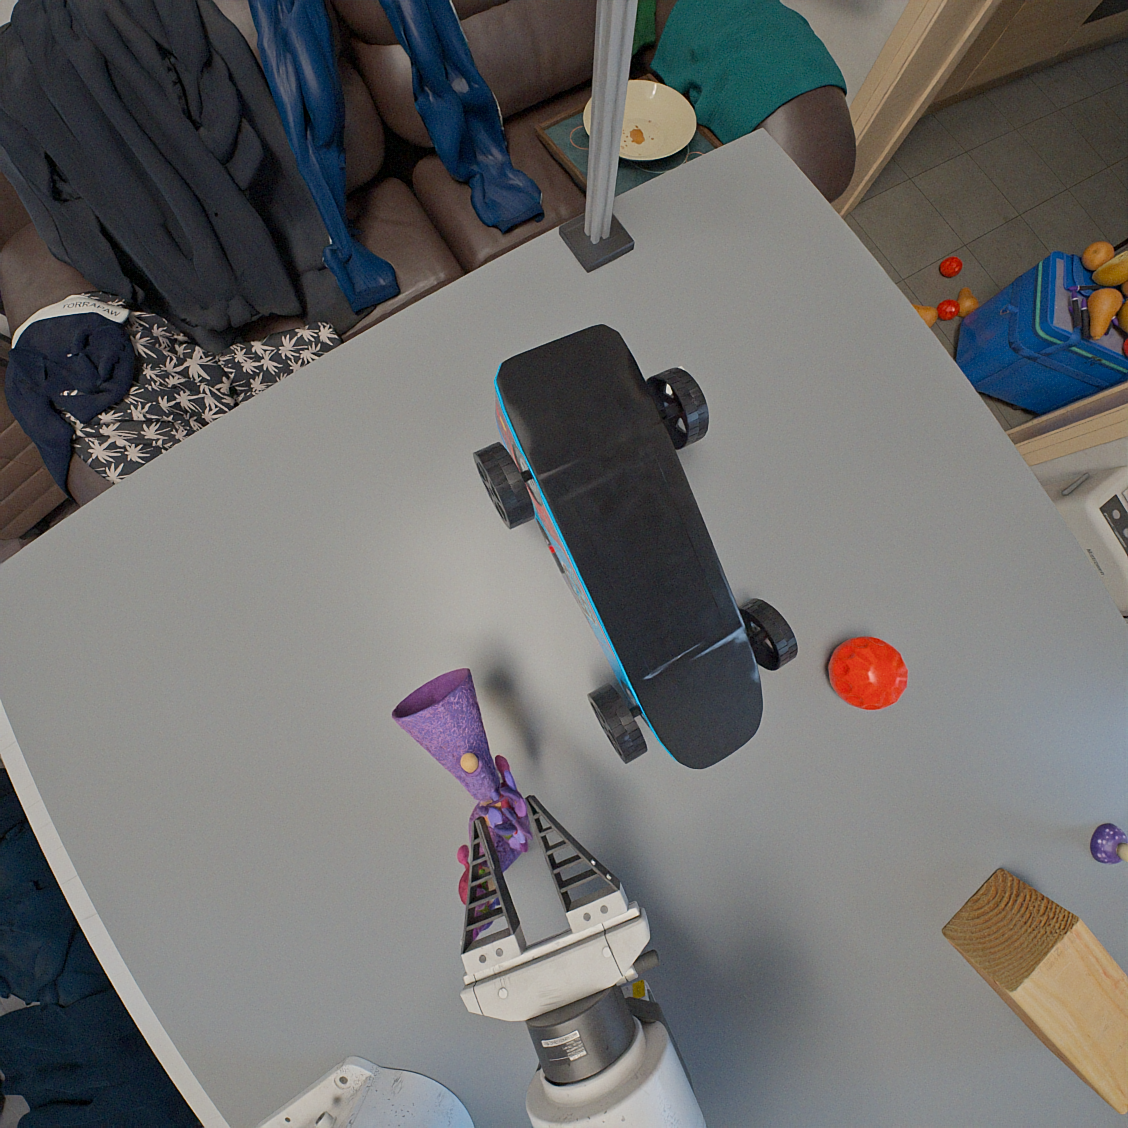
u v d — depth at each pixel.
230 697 0.429
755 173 0.505
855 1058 0.382
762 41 0.776
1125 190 1.483
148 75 0.581
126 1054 0.768
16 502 1.112
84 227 0.676
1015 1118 0.367
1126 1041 0.300
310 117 0.714
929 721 0.425
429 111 0.792
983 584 0.442
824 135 0.822
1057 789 0.415
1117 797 0.412
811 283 0.486
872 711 0.427
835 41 0.978
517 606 0.441
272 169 0.767
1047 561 0.445
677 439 0.375
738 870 0.408
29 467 1.063
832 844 0.411
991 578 0.443
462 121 0.818
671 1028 0.389
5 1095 0.738
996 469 0.458
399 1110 0.348
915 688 0.429
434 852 0.411
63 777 0.417
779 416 0.465
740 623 0.364
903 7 0.818
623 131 0.906
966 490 0.455
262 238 0.764
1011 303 1.133
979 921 0.377
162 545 0.448
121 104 0.584
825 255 0.490
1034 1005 0.308
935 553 0.447
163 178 0.646
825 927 0.400
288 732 0.425
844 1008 0.389
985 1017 0.385
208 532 0.450
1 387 0.909
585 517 0.328
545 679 0.432
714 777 0.420
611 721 0.333
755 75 0.788
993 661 0.432
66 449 0.670
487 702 0.429
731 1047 0.386
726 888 0.406
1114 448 0.934
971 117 1.514
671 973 0.396
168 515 0.453
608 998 0.236
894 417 0.465
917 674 0.431
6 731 0.425
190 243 0.729
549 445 0.318
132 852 0.408
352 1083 0.372
